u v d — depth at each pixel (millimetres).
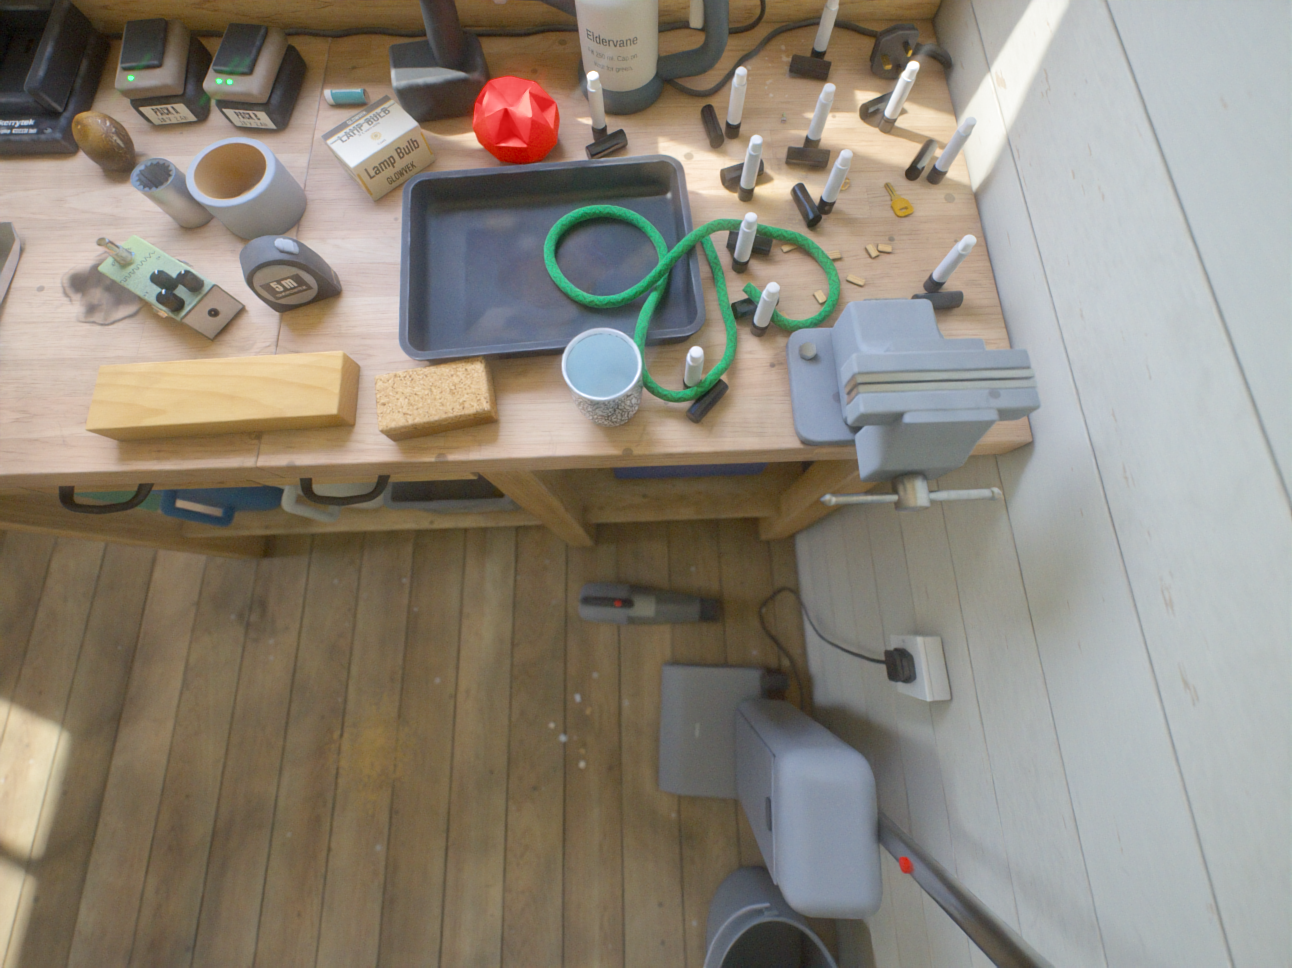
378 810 1202
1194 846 365
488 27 632
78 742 1233
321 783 1215
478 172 532
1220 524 341
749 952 1134
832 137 593
